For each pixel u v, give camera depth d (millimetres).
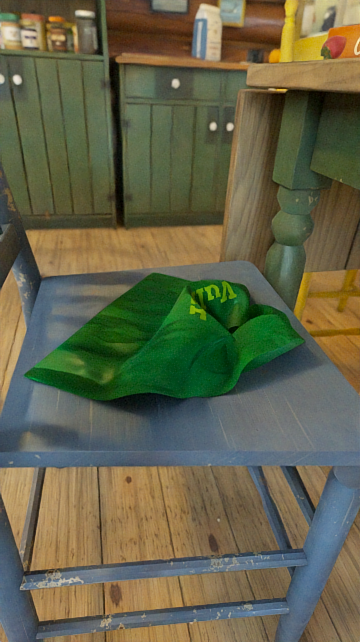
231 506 789
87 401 392
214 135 2035
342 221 811
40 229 2131
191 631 610
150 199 2133
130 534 732
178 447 348
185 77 1873
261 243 797
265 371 445
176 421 374
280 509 789
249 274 671
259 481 658
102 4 1675
